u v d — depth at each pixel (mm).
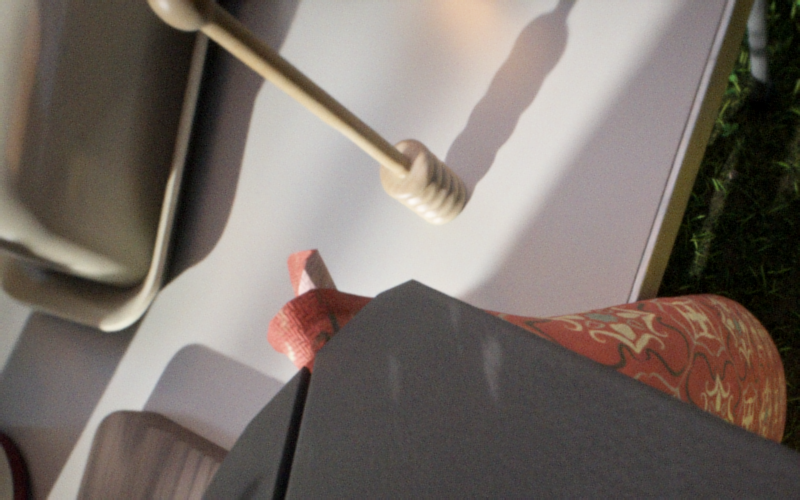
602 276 196
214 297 255
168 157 252
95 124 226
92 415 281
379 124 227
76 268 240
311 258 74
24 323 299
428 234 219
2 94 210
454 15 216
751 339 240
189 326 260
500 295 209
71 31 214
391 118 225
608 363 119
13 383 302
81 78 219
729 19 183
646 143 191
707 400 166
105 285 269
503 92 209
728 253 855
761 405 249
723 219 858
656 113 190
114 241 242
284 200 242
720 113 861
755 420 239
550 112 203
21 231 220
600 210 196
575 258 199
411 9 222
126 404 273
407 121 222
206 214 257
